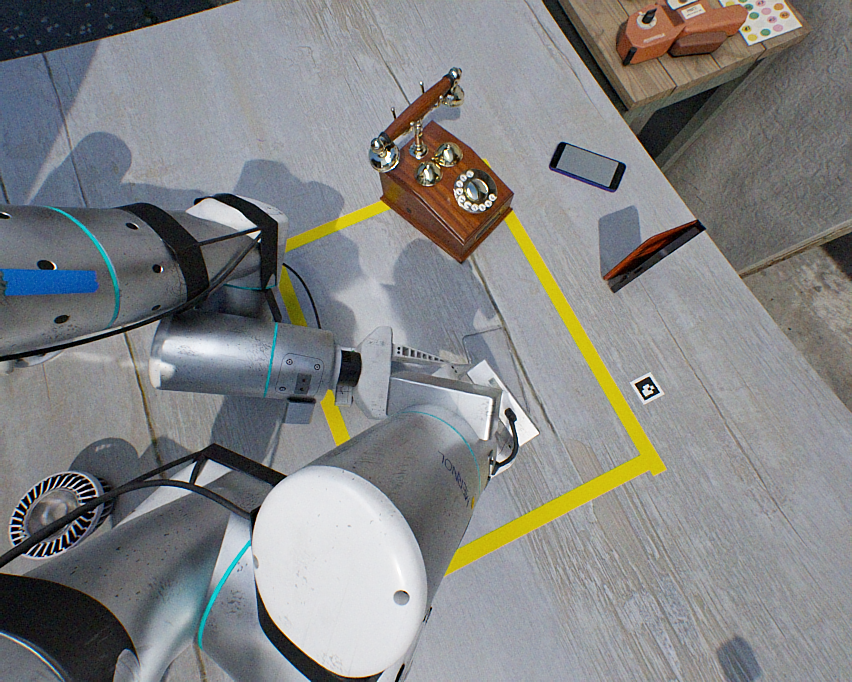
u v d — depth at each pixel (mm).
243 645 209
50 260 254
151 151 751
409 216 685
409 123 533
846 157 931
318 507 164
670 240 567
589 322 643
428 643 526
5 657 149
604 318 644
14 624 157
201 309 462
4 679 145
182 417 613
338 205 712
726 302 648
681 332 635
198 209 386
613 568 546
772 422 595
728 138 1144
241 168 737
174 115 773
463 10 833
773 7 906
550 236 687
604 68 903
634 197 704
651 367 621
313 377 438
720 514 563
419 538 163
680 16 862
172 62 807
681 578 542
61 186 731
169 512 228
